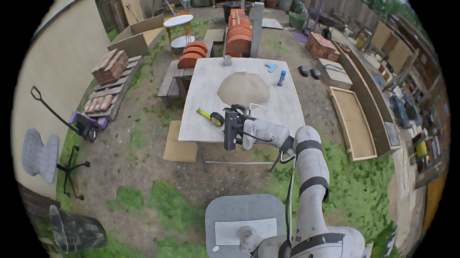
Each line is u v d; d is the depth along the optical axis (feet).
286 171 3.869
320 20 6.257
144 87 5.366
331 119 4.640
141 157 4.030
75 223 1.587
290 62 6.019
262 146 4.210
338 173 3.748
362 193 3.325
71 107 4.678
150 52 6.544
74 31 2.908
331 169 3.824
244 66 2.665
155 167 3.907
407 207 2.294
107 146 4.145
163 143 4.249
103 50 6.477
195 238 3.050
